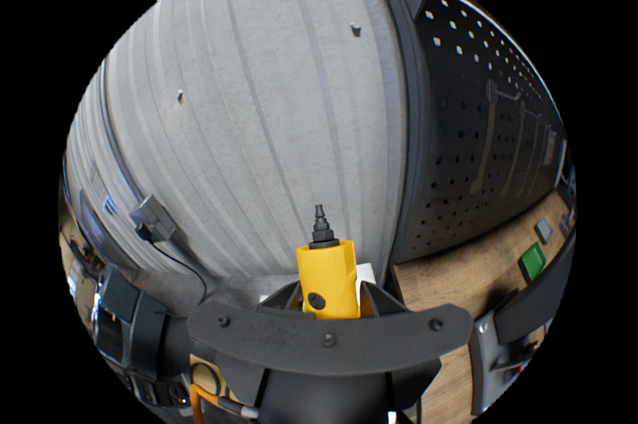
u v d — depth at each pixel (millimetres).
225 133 181
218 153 193
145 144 165
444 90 106
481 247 280
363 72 150
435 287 267
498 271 209
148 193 223
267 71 141
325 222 109
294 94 169
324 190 267
